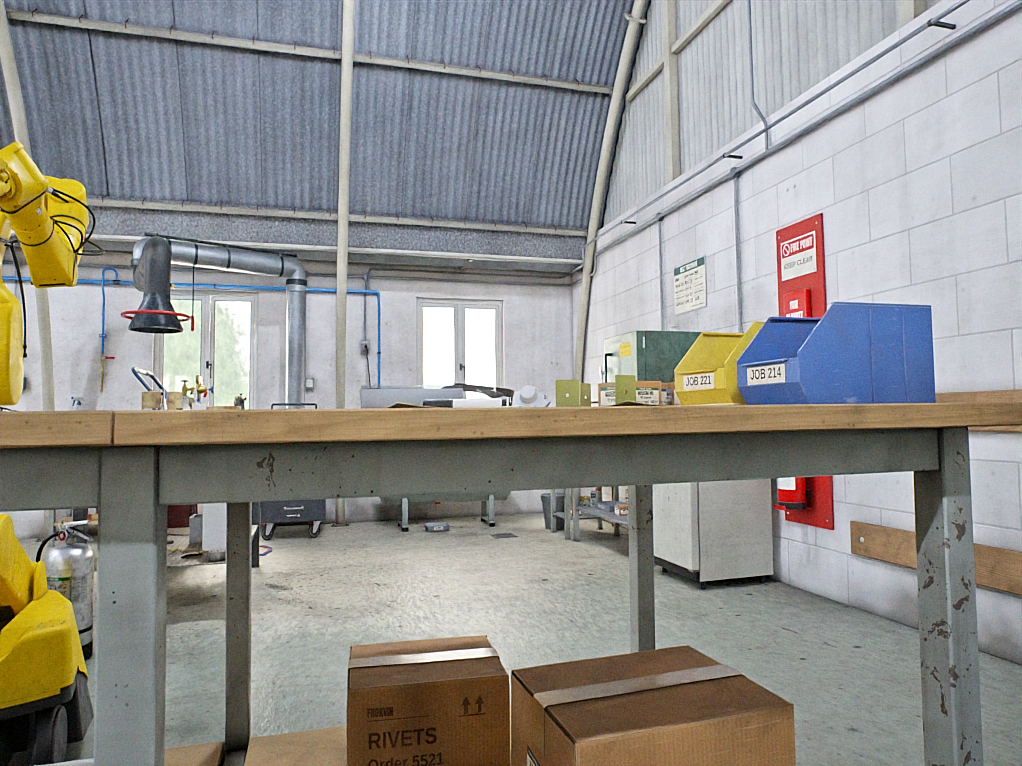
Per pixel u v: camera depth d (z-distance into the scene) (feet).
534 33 18.515
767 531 12.686
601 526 19.110
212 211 18.346
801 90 12.725
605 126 20.410
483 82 18.941
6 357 5.998
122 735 1.938
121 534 1.967
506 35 18.388
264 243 19.114
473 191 20.303
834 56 11.955
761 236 13.382
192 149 17.924
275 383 20.529
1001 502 8.606
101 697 1.928
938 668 2.859
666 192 16.168
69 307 19.063
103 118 17.061
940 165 9.484
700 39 16.192
